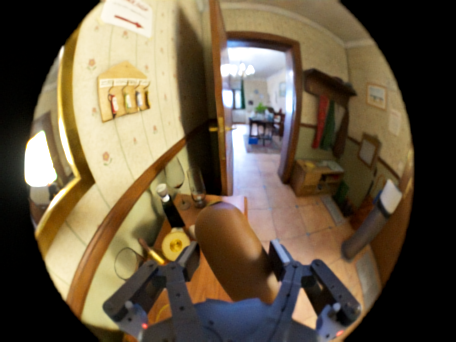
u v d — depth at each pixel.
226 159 0.638
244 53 2.142
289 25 0.525
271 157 2.637
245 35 0.773
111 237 0.180
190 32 0.539
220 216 0.090
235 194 1.704
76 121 0.081
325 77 0.705
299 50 0.712
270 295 0.059
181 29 0.404
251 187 1.803
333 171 1.164
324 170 1.216
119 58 0.140
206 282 0.240
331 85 0.792
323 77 0.744
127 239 0.246
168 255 0.208
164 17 0.208
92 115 0.127
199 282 0.240
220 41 0.351
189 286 0.227
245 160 2.586
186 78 0.666
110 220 0.189
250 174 2.108
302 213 1.228
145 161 0.374
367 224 0.319
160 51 0.318
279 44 0.779
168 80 0.456
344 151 1.165
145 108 0.325
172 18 0.264
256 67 3.269
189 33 0.529
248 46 1.001
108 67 0.119
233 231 0.083
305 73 0.849
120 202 0.240
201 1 0.391
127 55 0.164
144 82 0.283
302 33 0.532
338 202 1.118
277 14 0.460
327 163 1.305
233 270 0.075
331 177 1.273
